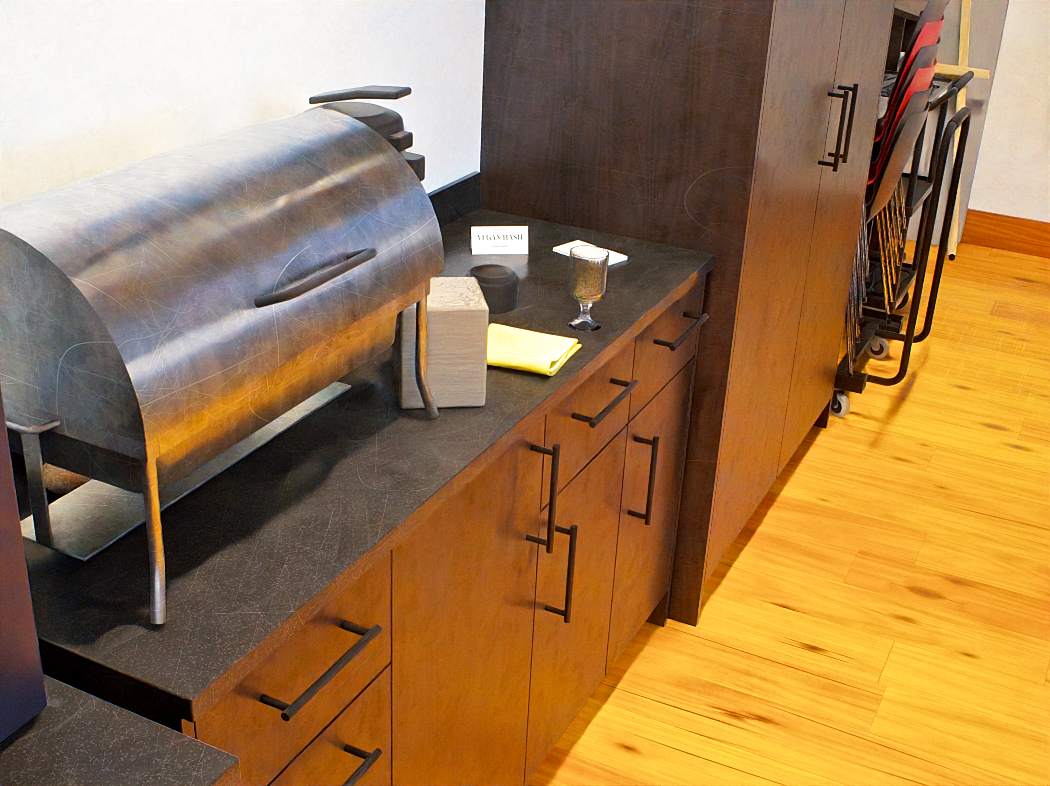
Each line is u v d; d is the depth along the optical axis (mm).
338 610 1525
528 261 2476
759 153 2502
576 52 2562
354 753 1615
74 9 1634
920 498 3552
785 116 2618
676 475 2741
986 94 5326
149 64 1782
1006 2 5191
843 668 2837
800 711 2696
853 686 2780
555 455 1938
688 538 2873
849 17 2939
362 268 1569
